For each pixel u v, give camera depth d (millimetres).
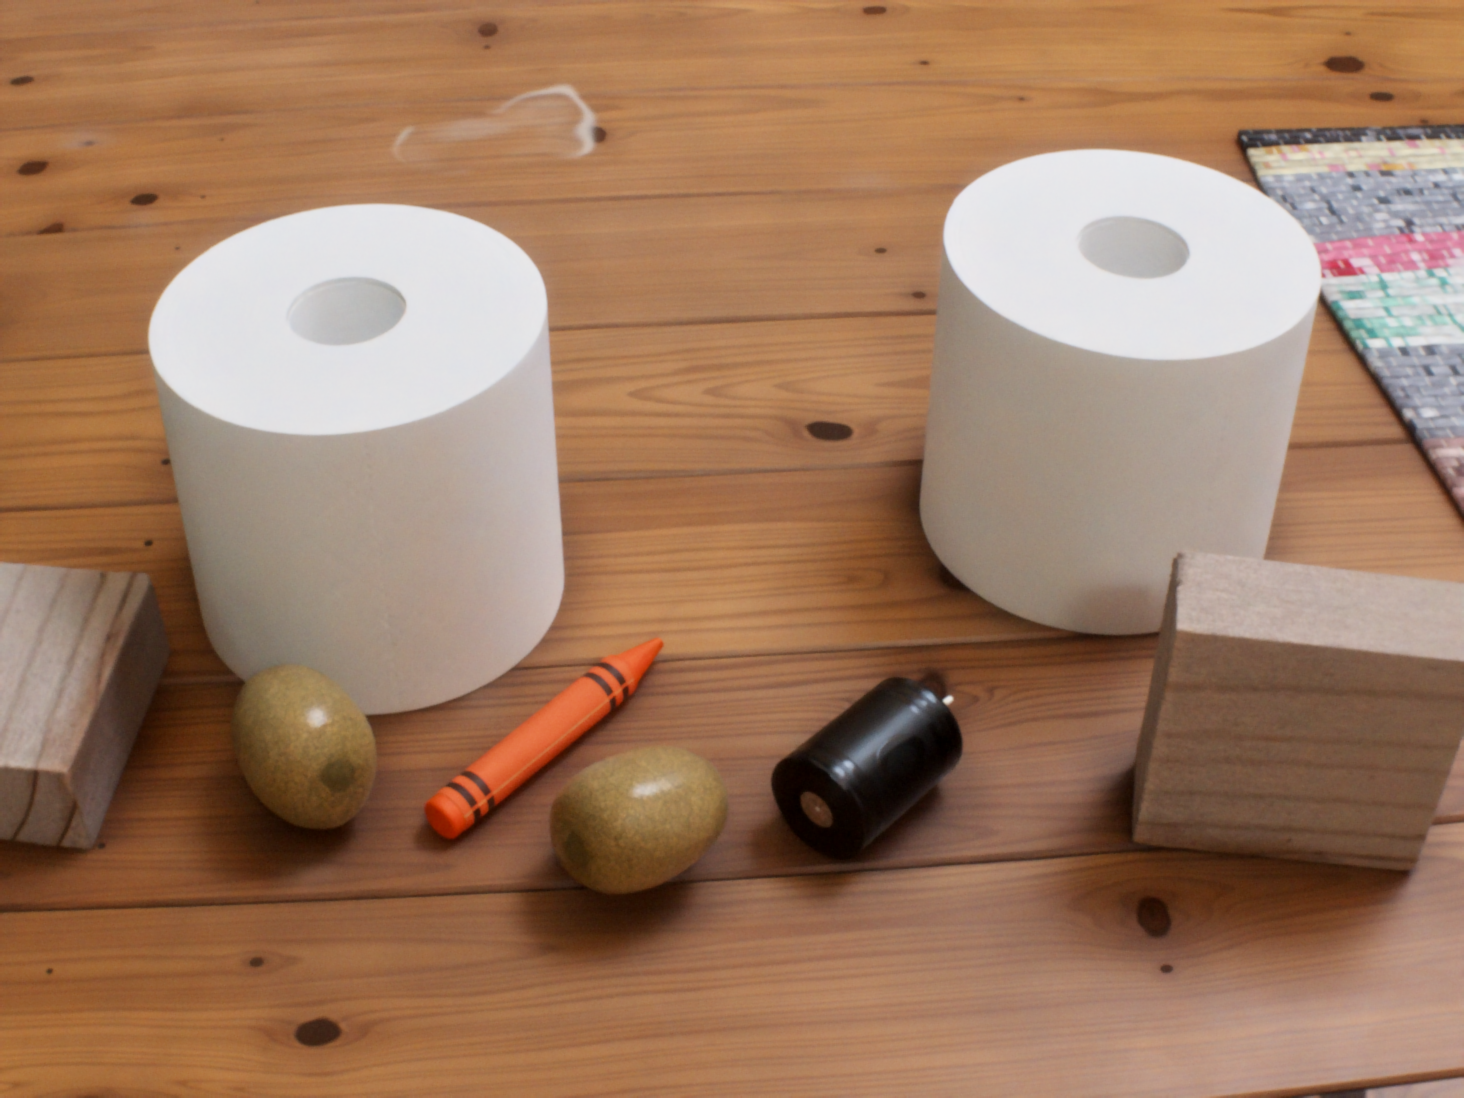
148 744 661
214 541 645
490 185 913
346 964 597
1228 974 596
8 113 967
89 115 964
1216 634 573
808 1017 586
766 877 627
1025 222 684
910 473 767
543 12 1038
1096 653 697
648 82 983
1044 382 647
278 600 644
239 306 646
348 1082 567
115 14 1044
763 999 590
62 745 612
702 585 721
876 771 614
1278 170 922
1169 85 989
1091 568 685
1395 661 569
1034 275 661
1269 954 602
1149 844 632
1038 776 655
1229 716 593
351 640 651
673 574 725
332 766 608
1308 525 747
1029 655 696
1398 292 851
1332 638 572
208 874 622
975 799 648
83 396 799
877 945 605
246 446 606
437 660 665
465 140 942
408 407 608
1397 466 773
